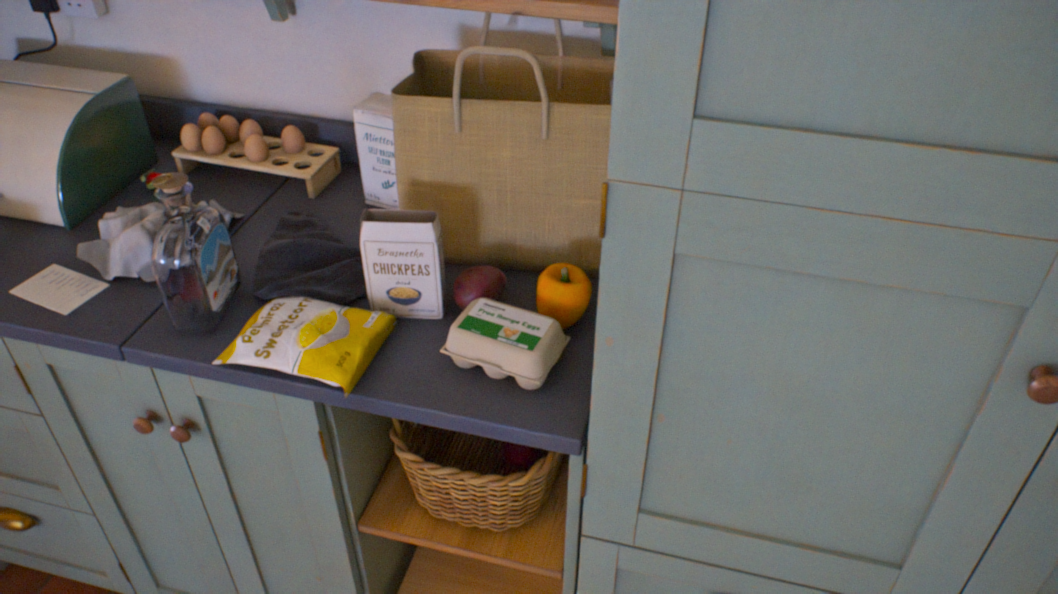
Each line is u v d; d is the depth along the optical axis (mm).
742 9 682
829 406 913
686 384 949
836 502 1001
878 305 819
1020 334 788
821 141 724
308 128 1614
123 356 1218
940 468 925
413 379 1153
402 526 1410
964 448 889
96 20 1623
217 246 1216
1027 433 855
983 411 853
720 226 803
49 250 1398
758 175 760
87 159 1455
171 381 1258
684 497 1069
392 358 1188
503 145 1215
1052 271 741
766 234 795
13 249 1400
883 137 716
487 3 1145
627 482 1068
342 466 1317
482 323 1142
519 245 1322
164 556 1636
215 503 1444
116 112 1505
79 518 1616
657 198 802
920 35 658
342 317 1200
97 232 1442
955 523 959
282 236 1431
